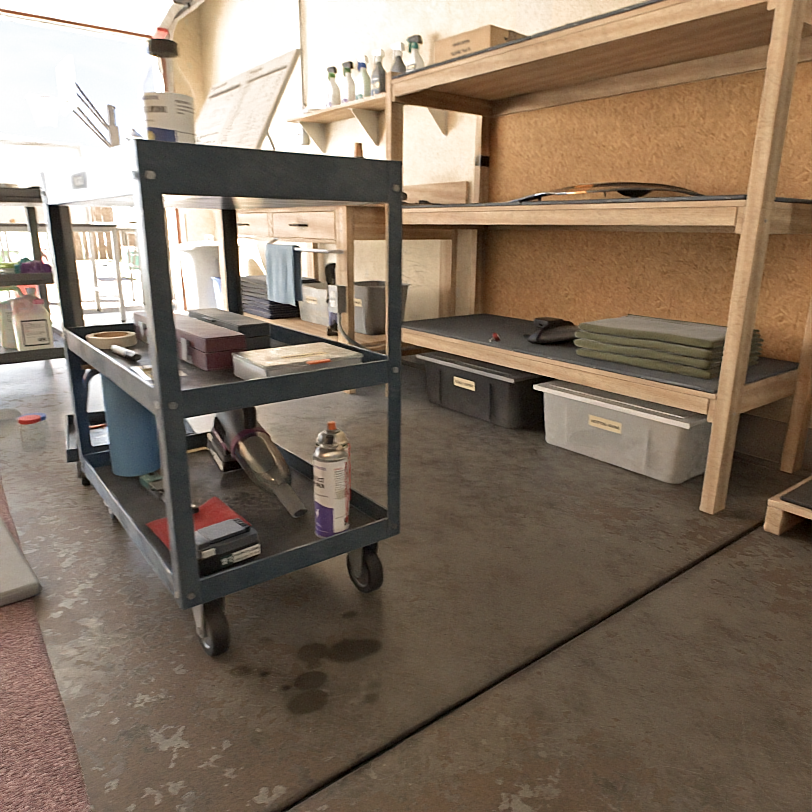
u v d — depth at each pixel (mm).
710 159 2071
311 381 1083
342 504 1242
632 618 1236
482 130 2774
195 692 1030
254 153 935
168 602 1275
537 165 2630
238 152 920
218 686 1044
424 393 2884
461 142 2967
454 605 1273
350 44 3527
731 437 1645
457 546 1508
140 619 1219
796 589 1340
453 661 1109
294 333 1503
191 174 887
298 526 1307
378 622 1216
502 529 1594
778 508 1560
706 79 2042
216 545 1123
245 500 1428
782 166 1907
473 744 932
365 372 1149
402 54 3196
